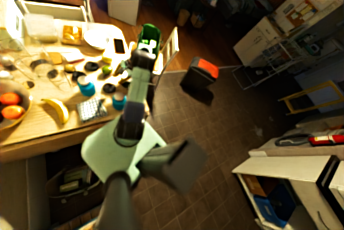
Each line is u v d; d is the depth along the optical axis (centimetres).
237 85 258.5
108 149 44.5
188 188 22.3
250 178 150.9
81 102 64.4
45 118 57.7
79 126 61.5
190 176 23.3
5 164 68.5
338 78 321.4
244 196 161.3
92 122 64.3
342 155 114.2
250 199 152.1
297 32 225.0
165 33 239.0
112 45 89.1
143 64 35.8
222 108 213.4
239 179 166.0
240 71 286.2
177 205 128.7
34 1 84.3
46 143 59.6
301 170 114.7
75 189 104.9
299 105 257.1
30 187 81.3
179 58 224.5
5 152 51.4
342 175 96.1
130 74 60.6
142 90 36.8
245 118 225.2
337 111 242.9
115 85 76.6
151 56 36.5
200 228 128.0
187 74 172.3
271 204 146.4
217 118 199.5
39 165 95.7
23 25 69.9
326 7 196.9
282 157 152.3
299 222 130.2
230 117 211.7
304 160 128.3
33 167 88.6
